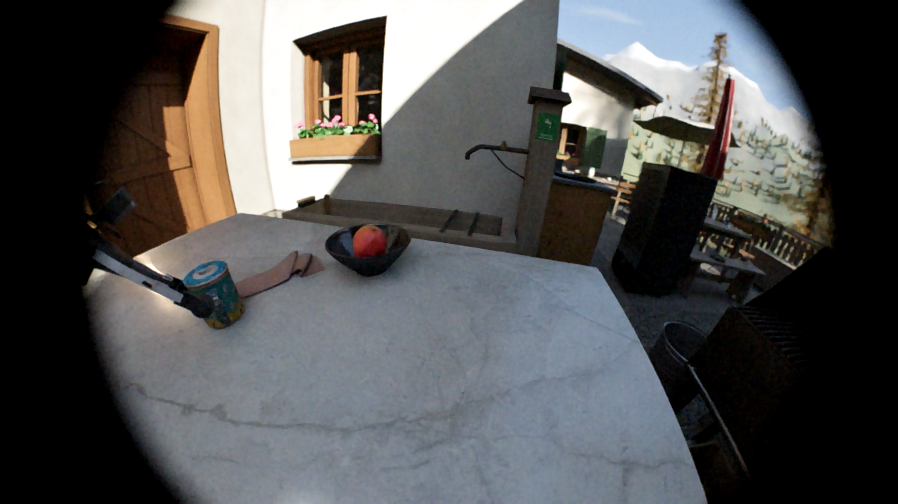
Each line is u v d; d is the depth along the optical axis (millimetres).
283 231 700
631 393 262
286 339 311
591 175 4658
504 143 1060
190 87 931
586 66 4107
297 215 1242
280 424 193
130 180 737
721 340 289
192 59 826
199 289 249
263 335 307
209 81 914
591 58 3665
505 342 362
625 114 4383
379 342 340
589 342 362
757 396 176
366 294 447
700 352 336
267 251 563
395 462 186
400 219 1528
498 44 1064
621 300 1699
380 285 480
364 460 182
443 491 164
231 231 670
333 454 180
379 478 168
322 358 295
